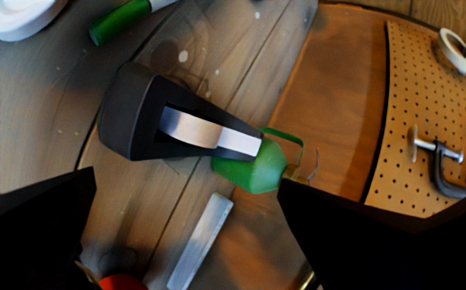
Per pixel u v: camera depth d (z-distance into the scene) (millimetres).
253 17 219
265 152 209
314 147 290
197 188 243
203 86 194
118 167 139
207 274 277
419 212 145
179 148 135
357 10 351
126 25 94
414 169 174
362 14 338
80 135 103
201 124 126
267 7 235
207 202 274
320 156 280
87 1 70
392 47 250
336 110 294
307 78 346
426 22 227
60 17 59
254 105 296
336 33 355
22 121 58
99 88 107
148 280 205
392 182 188
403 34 241
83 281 67
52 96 76
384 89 258
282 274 227
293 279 216
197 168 230
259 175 205
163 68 148
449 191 110
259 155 207
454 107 144
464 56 106
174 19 135
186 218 243
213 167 247
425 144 159
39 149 74
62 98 84
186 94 119
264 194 299
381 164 207
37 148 72
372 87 273
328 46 351
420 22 247
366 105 269
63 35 67
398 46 243
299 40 372
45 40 57
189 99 125
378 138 240
